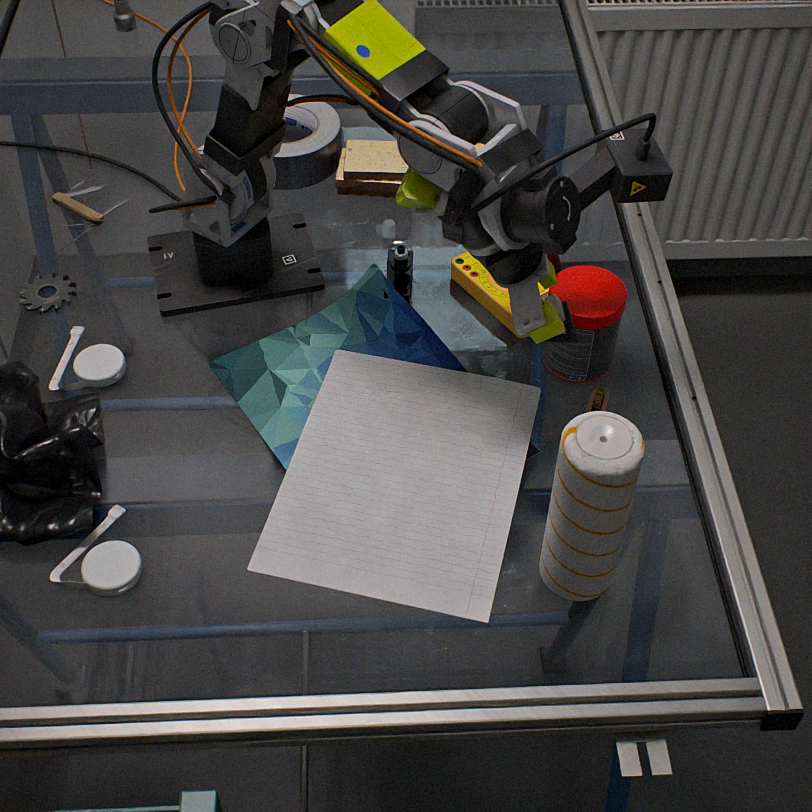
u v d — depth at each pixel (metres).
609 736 1.734
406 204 0.995
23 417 1.033
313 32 0.918
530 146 0.955
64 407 1.121
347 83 0.897
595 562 0.941
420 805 1.658
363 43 0.939
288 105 1.080
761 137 2.075
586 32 1.611
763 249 2.271
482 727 0.903
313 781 1.681
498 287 1.220
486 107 0.964
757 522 2.008
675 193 2.158
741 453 2.114
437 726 0.898
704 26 1.901
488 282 1.225
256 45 0.977
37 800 1.657
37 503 1.035
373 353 1.184
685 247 2.257
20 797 1.660
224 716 0.906
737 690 0.918
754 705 0.908
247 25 0.984
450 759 1.706
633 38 1.912
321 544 1.022
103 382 1.144
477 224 0.984
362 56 0.932
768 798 1.671
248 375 1.161
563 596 0.984
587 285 1.117
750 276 2.446
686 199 2.170
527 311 1.025
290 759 1.703
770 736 1.737
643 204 1.338
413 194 0.984
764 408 2.190
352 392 1.146
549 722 0.903
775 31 1.921
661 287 1.253
